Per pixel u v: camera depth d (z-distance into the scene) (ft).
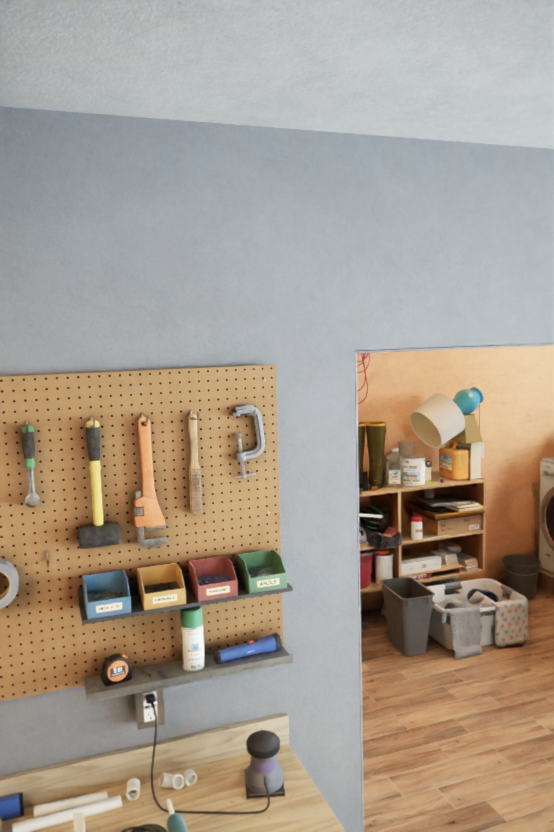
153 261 5.786
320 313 6.339
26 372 5.536
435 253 6.680
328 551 6.608
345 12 3.903
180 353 5.939
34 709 5.820
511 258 6.979
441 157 6.599
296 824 5.517
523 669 13.899
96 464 5.600
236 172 5.948
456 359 17.232
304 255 6.231
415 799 10.137
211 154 5.861
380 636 15.592
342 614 6.728
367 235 6.420
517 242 6.984
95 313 5.670
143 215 5.721
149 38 4.166
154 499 5.764
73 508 5.681
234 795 5.887
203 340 5.996
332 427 6.493
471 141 6.657
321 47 4.369
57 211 5.495
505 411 17.886
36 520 5.592
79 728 5.965
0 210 5.355
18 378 5.440
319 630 6.660
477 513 16.049
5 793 5.740
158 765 6.169
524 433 18.159
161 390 5.830
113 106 5.360
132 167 5.654
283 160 6.078
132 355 5.804
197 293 5.937
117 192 5.634
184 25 4.006
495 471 17.967
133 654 5.974
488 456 17.846
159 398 5.831
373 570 16.633
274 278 6.157
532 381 18.080
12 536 5.542
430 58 4.598
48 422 5.548
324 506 6.547
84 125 5.499
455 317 6.826
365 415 16.531
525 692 13.020
